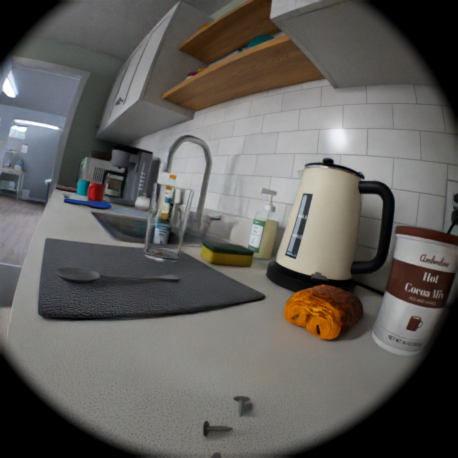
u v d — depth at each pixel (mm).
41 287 162
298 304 227
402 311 152
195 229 760
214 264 435
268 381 125
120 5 1136
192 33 1035
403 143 394
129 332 157
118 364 115
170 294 242
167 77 1010
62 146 1827
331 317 192
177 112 1082
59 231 382
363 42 317
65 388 75
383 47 299
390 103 416
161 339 160
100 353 119
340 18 280
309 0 274
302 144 634
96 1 1035
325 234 334
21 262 1780
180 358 140
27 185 5554
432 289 131
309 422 81
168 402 93
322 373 132
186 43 947
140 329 166
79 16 1181
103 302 182
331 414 84
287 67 582
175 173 1196
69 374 87
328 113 569
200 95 926
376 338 175
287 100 690
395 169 412
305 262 342
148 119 1252
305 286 325
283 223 655
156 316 196
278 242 632
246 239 728
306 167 392
